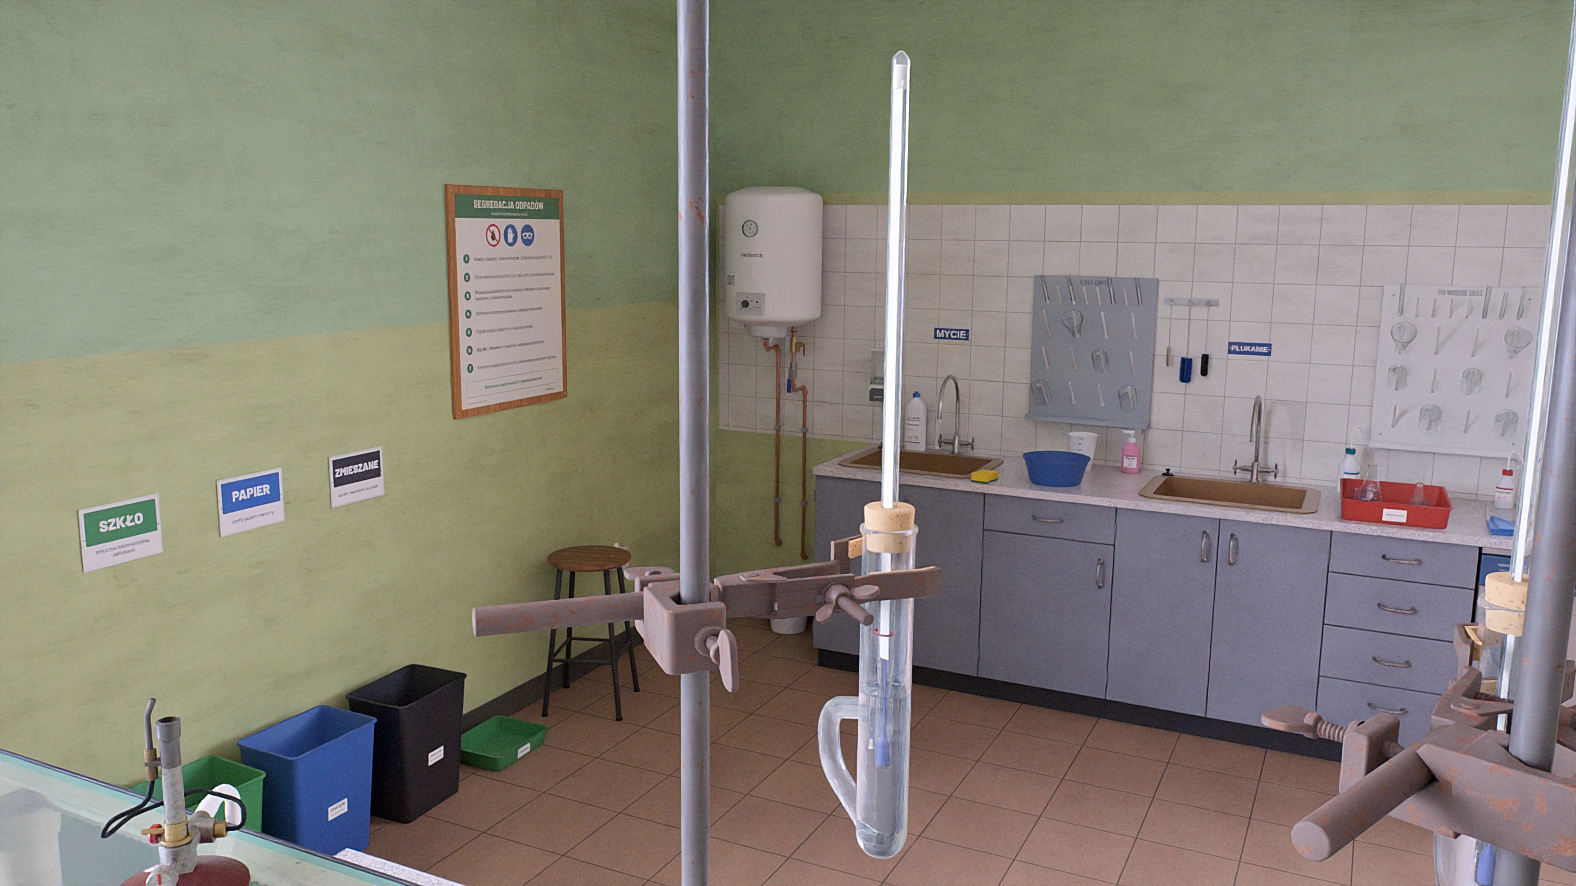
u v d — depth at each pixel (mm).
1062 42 4875
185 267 3207
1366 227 4479
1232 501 4691
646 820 3803
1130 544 4425
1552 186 4206
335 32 3590
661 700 4767
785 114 5464
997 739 4431
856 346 5470
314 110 3544
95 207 2971
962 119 5104
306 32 3495
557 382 4677
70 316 2937
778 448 5680
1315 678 4204
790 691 4871
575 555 4625
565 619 499
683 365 470
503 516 4477
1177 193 4762
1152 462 4954
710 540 5912
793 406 5658
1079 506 4489
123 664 3141
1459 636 472
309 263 3574
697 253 462
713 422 5841
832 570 556
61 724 3003
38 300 2864
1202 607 4342
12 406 2830
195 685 3342
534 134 4454
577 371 4815
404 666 4001
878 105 5261
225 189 3297
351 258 3717
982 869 3530
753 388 5739
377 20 3732
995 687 4808
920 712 4672
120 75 3000
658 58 5149
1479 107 4268
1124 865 3559
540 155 4495
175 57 3130
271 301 3464
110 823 868
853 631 4991
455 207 4087
